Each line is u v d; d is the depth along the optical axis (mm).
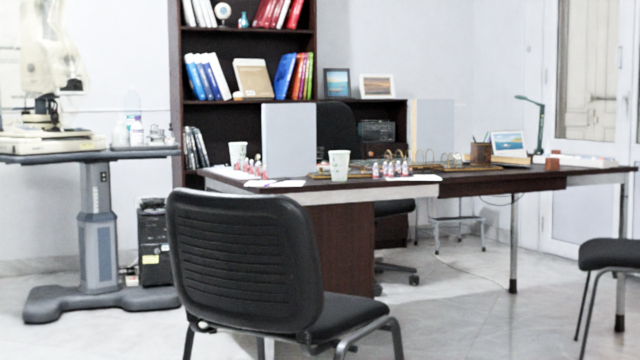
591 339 3347
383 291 4207
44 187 4694
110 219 3914
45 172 4688
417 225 5488
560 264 4845
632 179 4451
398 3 5549
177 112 4743
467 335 3419
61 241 4764
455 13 5749
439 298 4051
